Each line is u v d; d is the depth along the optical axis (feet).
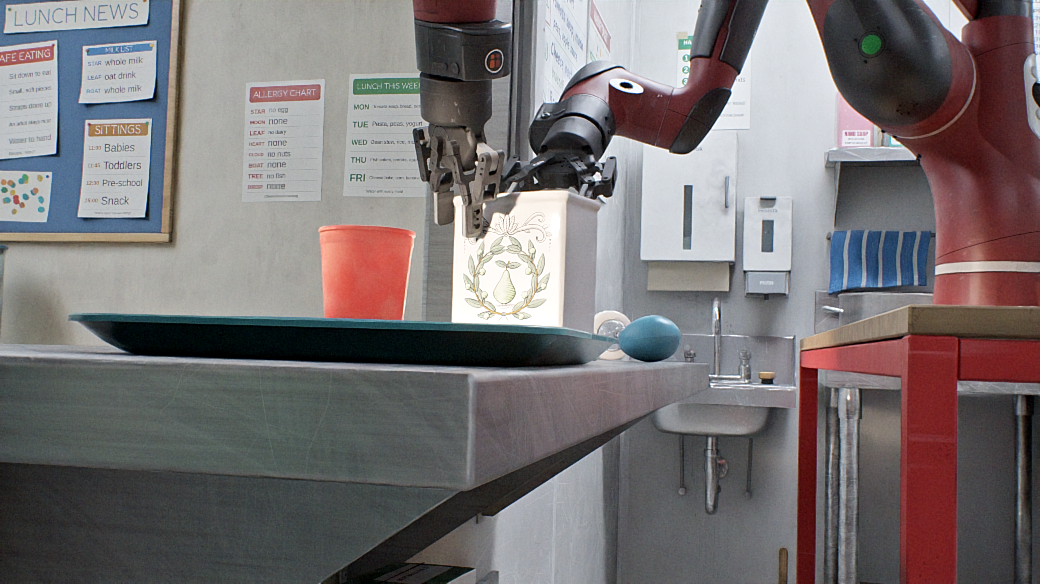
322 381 1.170
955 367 1.744
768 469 9.471
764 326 9.558
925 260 9.042
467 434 1.128
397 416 1.147
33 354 1.399
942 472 1.737
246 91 8.403
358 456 1.154
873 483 9.250
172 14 8.539
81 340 8.623
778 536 9.413
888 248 9.106
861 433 9.300
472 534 4.931
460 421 1.129
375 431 1.152
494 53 3.313
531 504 6.144
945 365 1.746
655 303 9.809
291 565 1.724
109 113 8.650
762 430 8.446
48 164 8.759
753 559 9.452
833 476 9.005
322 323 1.606
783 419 9.467
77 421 1.241
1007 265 3.958
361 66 8.181
